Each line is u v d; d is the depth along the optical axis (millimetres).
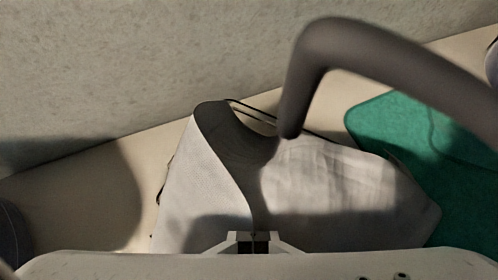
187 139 201
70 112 251
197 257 123
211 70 267
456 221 248
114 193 280
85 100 245
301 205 190
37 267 109
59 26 178
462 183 262
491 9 326
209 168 190
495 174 261
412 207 206
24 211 276
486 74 316
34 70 199
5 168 286
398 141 285
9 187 288
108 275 107
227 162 228
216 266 115
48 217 273
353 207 200
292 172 199
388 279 102
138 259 120
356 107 305
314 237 187
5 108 218
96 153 301
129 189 281
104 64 219
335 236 193
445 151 274
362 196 203
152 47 221
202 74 268
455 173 267
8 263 215
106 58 215
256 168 213
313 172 201
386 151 260
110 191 282
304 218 188
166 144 301
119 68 228
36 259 116
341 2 244
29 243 251
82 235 264
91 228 266
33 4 159
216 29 227
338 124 300
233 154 244
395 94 310
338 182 203
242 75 289
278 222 185
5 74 192
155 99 277
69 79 219
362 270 109
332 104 311
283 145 237
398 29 305
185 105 301
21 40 175
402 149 281
